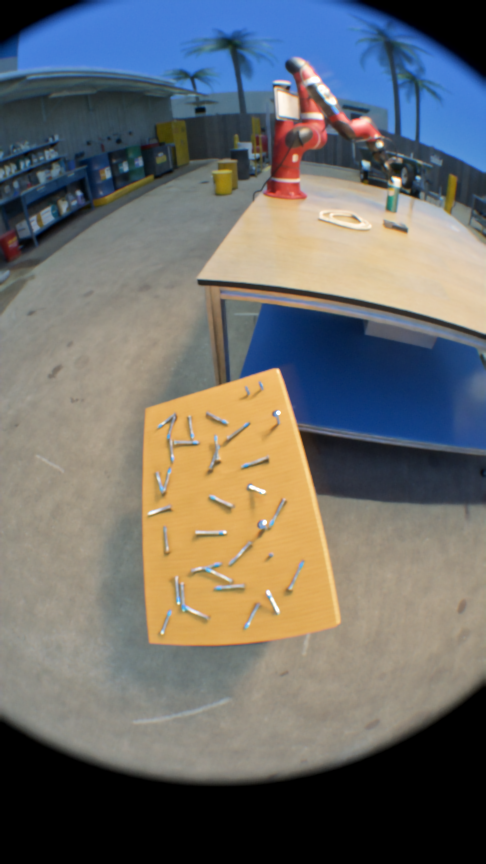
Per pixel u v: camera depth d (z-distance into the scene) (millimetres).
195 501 491
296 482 457
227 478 501
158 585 406
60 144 3435
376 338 1177
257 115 6288
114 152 4210
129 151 4670
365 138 835
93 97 3429
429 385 981
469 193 5445
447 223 1112
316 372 1070
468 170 4814
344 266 656
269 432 531
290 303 632
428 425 865
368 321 1144
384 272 640
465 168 4831
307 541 391
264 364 1115
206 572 404
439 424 860
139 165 5049
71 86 2238
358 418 922
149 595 396
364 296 564
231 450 533
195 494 500
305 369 1084
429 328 552
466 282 635
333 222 870
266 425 541
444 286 607
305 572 361
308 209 1001
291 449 496
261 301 651
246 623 328
